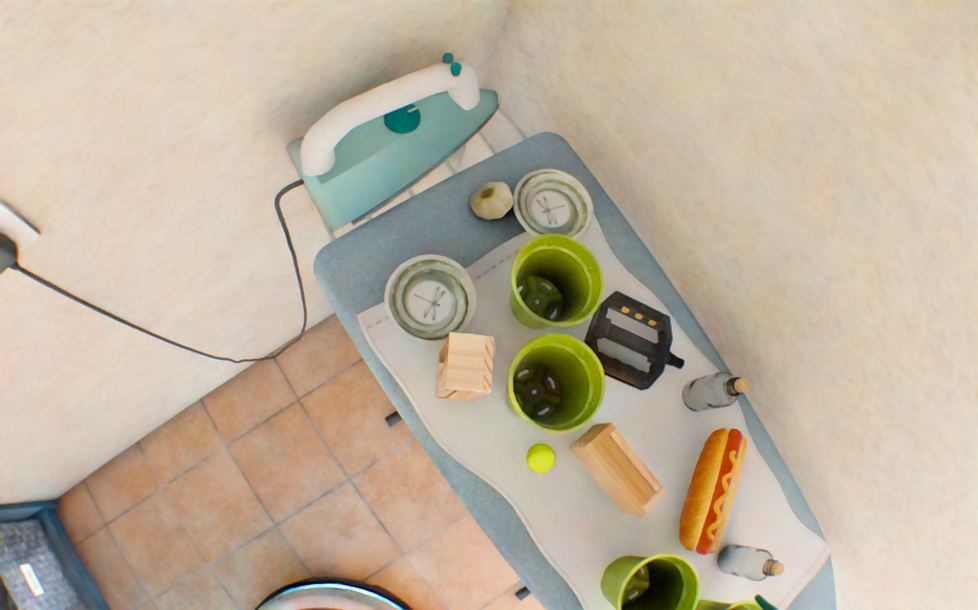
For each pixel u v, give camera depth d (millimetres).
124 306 640
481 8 601
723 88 442
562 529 529
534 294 589
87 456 984
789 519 589
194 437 1218
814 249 449
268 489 1233
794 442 613
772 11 347
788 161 425
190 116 447
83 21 256
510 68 715
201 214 609
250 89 478
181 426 1216
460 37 638
